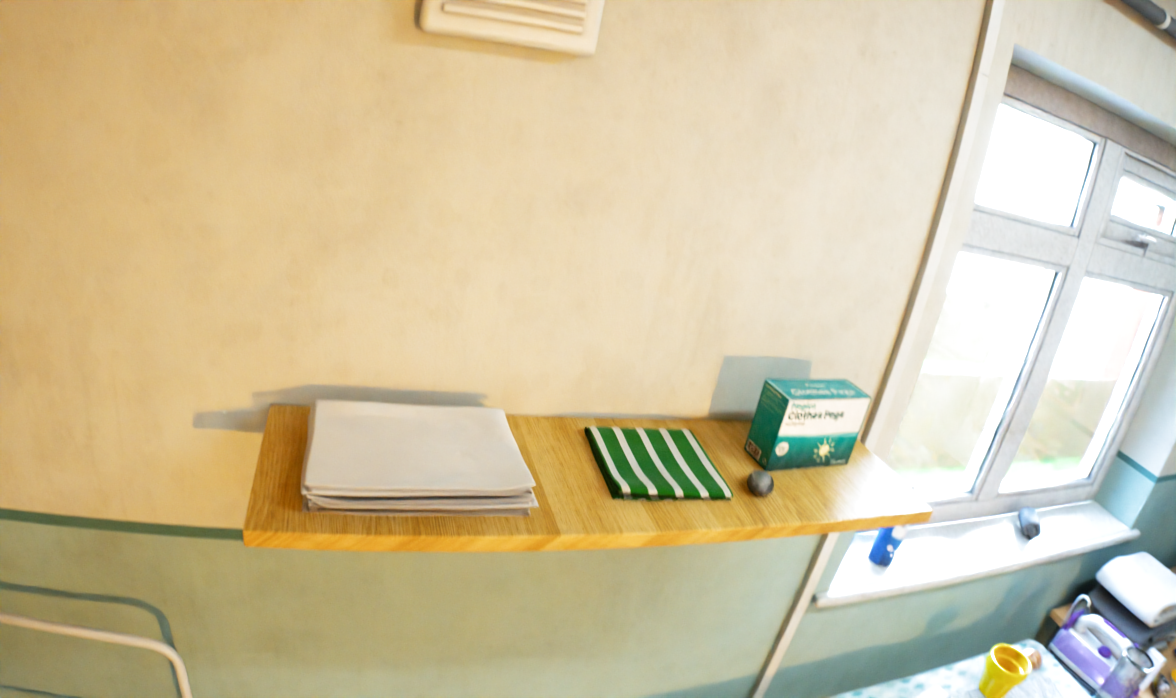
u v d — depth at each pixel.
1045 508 1.779
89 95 0.659
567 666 1.196
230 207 0.756
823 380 0.972
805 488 0.901
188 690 0.881
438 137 0.790
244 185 0.751
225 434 0.861
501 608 1.097
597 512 0.780
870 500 0.895
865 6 0.851
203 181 0.735
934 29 0.889
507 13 0.720
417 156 0.792
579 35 0.754
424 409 0.858
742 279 0.968
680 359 0.993
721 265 0.950
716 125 0.869
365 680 1.094
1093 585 1.732
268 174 0.754
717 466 0.920
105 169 0.696
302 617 1.009
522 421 0.944
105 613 0.917
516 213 0.850
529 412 0.964
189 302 0.784
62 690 0.954
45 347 0.749
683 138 0.865
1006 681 1.215
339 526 0.673
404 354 0.884
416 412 0.850
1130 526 1.670
